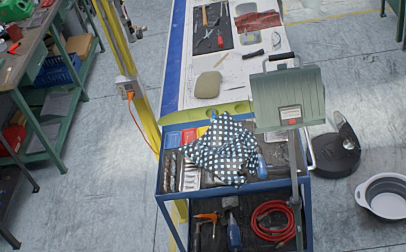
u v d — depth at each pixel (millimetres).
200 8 2896
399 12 3391
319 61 3602
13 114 3733
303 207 2359
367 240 2340
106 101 3829
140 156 3221
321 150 2794
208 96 2171
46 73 4058
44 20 3223
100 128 3567
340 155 2720
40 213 3008
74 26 4550
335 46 3711
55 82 3837
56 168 3321
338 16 4050
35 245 2805
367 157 2761
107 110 3728
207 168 1835
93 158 3315
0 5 3274
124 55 1875
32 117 2879
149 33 4570
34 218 2985
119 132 3476
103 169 3203
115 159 3254
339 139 2820
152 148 2165
